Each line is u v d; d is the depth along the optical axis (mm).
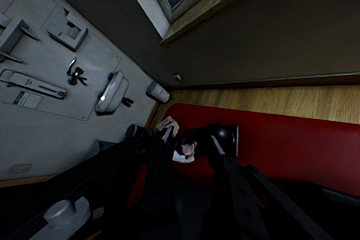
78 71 863
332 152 159
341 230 112
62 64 827
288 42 473
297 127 195
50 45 760
